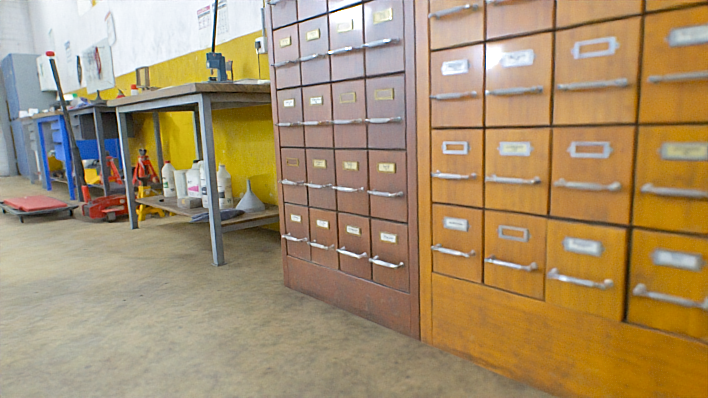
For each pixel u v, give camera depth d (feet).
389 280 4.819
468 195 3.958
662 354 3.028
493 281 3.896
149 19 13.050
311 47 5.210
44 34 23.058
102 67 16.874
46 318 5.571
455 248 4.140
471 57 3.749
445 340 4.374
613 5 2.950
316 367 4.212
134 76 14.581
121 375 4.204
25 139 20.488
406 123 4.348
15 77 21.683
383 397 3.715
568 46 3.186
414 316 4.622
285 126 5.800
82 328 5.247
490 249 3.873
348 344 4.625
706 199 2.740
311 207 5.692
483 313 4.014
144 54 13.701
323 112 5.218
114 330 5.161
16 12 24.610
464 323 4.181
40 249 8.925
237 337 4.873
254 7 9.115
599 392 3.369
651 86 2.862
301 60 5.288
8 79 22.846
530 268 3.524
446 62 3.915
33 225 11.313
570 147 3.273
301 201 5.780
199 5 10.767
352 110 4.866
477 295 4.033
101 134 12.197
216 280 6.717
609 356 3.280
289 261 6.175
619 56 2.966
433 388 3.813
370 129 4.709
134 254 8.302
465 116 3.869
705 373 2.866
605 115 3.076
